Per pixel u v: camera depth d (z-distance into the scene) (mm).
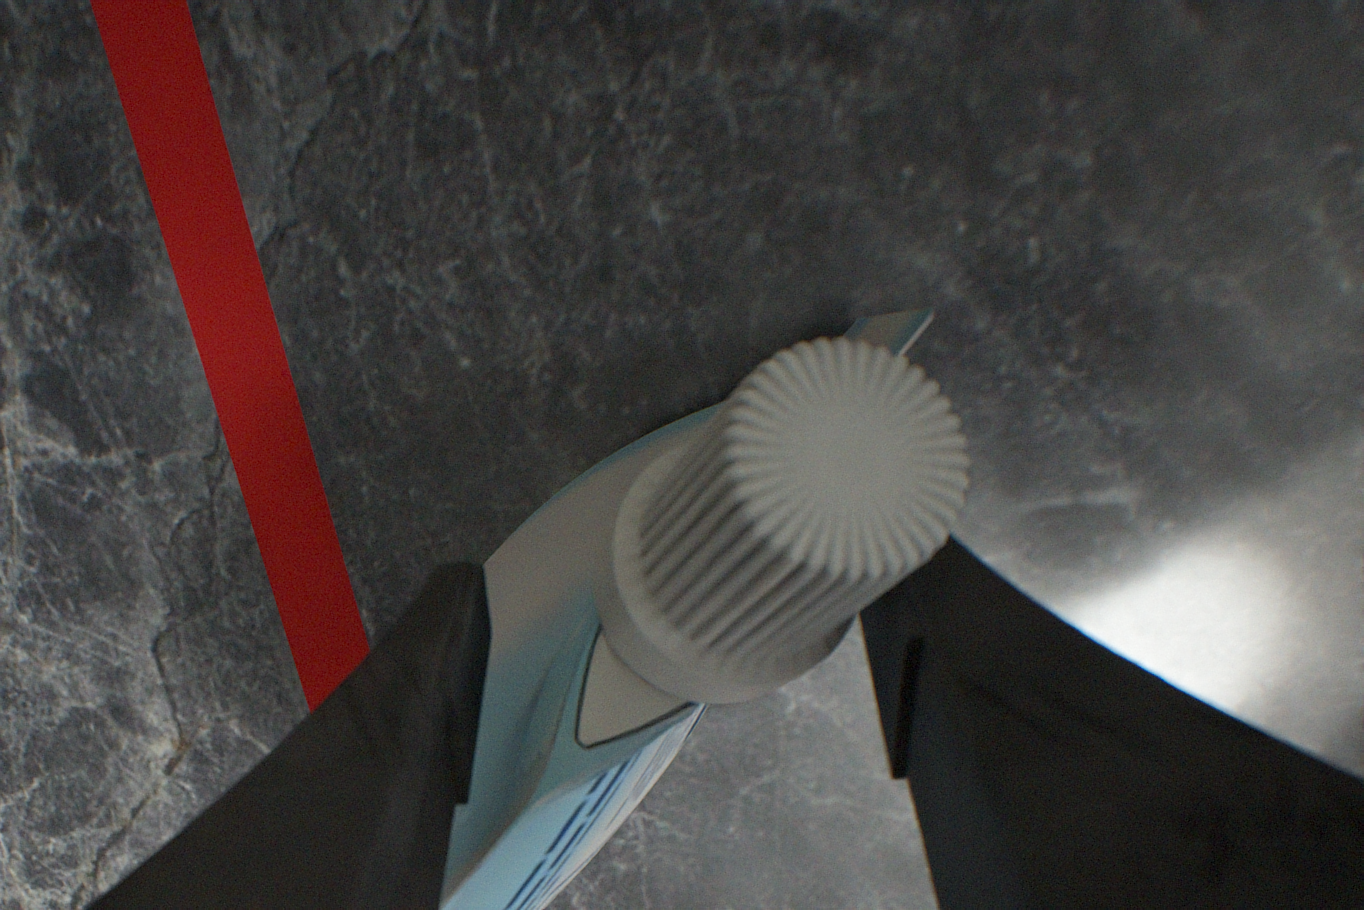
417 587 364
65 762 434
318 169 329
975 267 291
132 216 351
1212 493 293
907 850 347
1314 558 293
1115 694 76
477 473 345
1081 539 305
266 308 347
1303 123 266
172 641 400
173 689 407
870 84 285
